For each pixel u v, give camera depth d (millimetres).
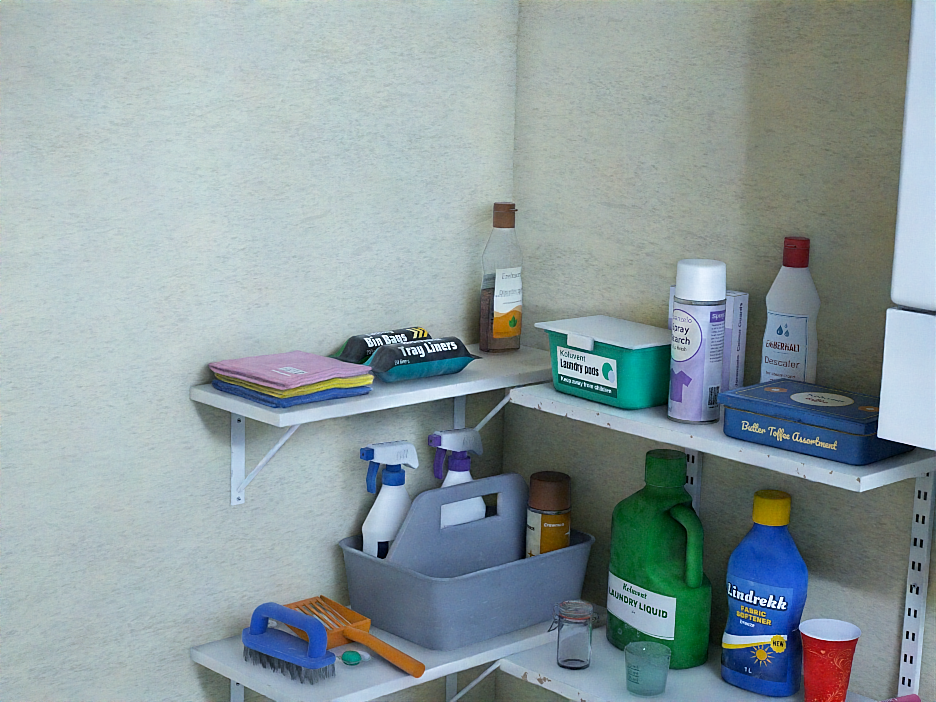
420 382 2478
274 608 2405
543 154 2716
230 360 2380
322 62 2478
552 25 2672
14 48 2151
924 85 1881
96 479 2333
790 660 2350
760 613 2354
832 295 2361
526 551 2665
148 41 2279
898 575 2334
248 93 2400
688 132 2507
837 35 2309
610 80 2601
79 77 2219
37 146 2195
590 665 2461
